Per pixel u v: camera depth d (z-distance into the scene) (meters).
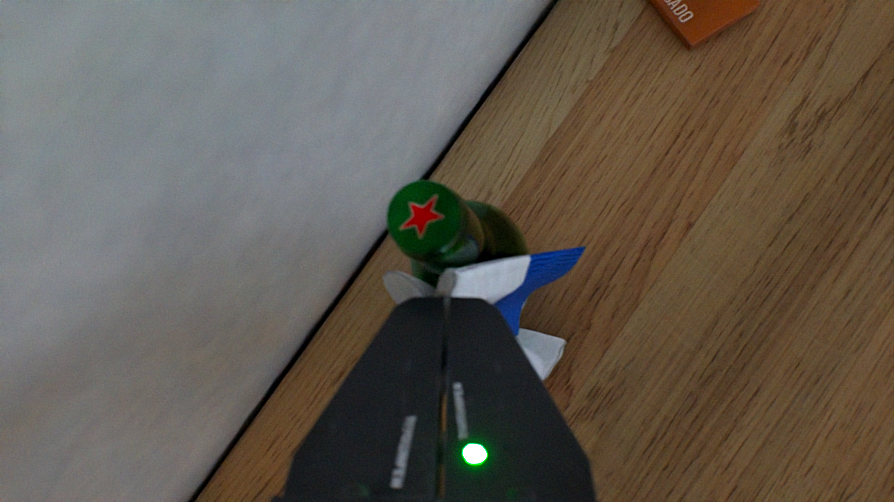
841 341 0.362
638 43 0.414
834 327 0.364
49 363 0.208
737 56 0.402
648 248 0.389
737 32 0.405
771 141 0.389
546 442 0.144
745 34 0.403
